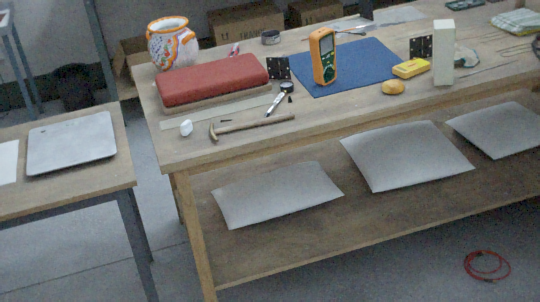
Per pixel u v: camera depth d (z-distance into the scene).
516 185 2.662
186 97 2.304
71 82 4.127
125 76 4.184
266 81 2.364
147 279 2.302
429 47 2.418
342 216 2.636
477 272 2.580
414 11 2.856
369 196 2.727
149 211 3.224
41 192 2.061
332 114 2.165
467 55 2.316
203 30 4.560
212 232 2.657
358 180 2.836
